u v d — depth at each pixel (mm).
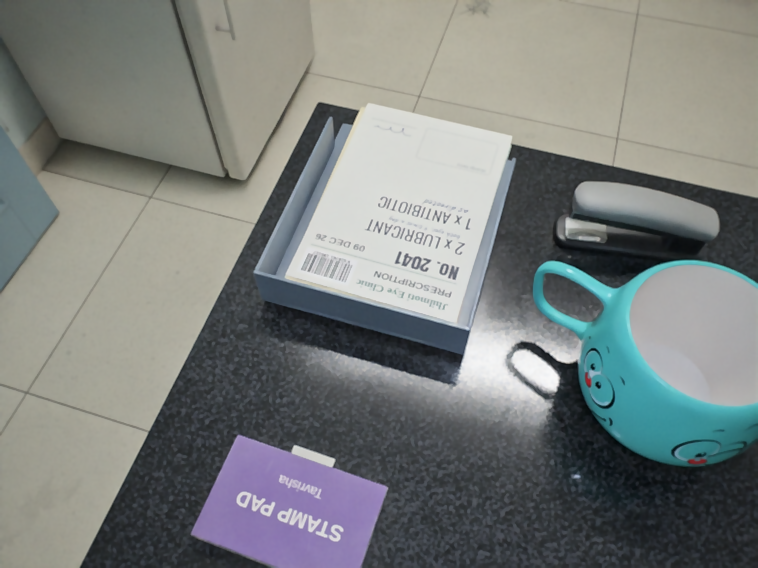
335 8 2234
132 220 1757
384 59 2096
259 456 446
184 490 449
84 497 1373
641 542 431
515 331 513
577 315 521
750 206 578
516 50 2119
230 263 1684
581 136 1918
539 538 432
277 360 500
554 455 461
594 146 1897
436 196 563
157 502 444
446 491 448
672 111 1971
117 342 1564
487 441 467
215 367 497
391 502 444
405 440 467
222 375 494
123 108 1666
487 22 2193
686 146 1896
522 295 530
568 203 580
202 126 1630
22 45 1581
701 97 2003
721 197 584
